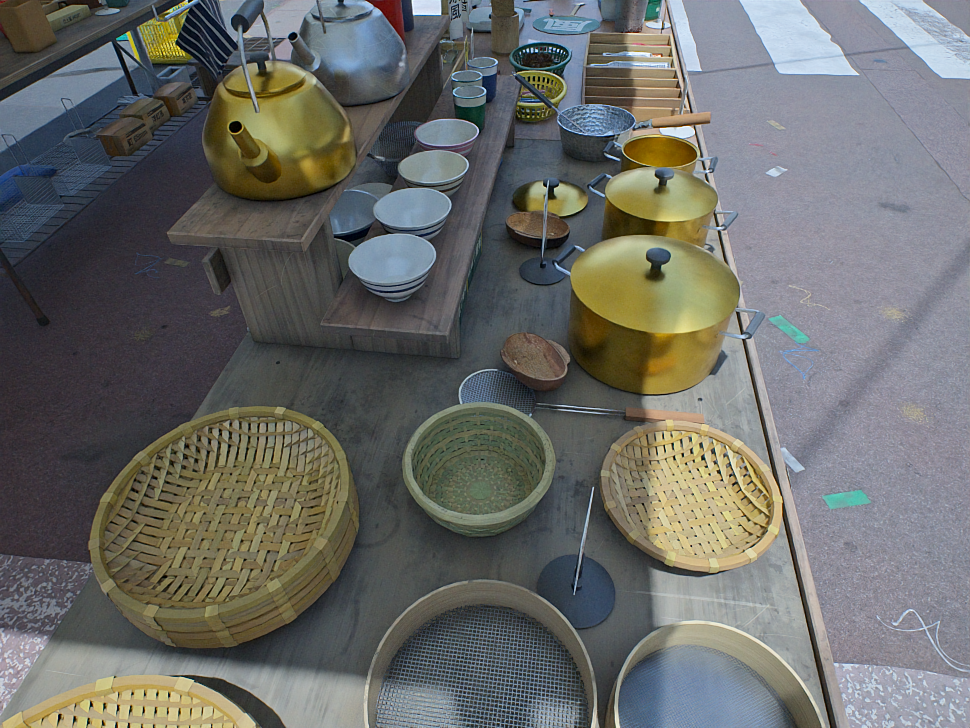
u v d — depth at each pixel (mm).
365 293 890
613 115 1522
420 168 1088
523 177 1412
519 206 1299
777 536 698
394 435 868
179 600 629
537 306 1070
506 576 712
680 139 1353
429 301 874
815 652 644
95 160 2516
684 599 688
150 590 627
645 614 677
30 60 1957
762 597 688
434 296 882
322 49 1008
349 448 853
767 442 844
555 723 601
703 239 1133
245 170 791
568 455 836
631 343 851
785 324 2065
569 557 723
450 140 1195
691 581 704
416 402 913
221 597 630
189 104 2942
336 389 935
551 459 739
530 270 1134
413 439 766
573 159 1472
